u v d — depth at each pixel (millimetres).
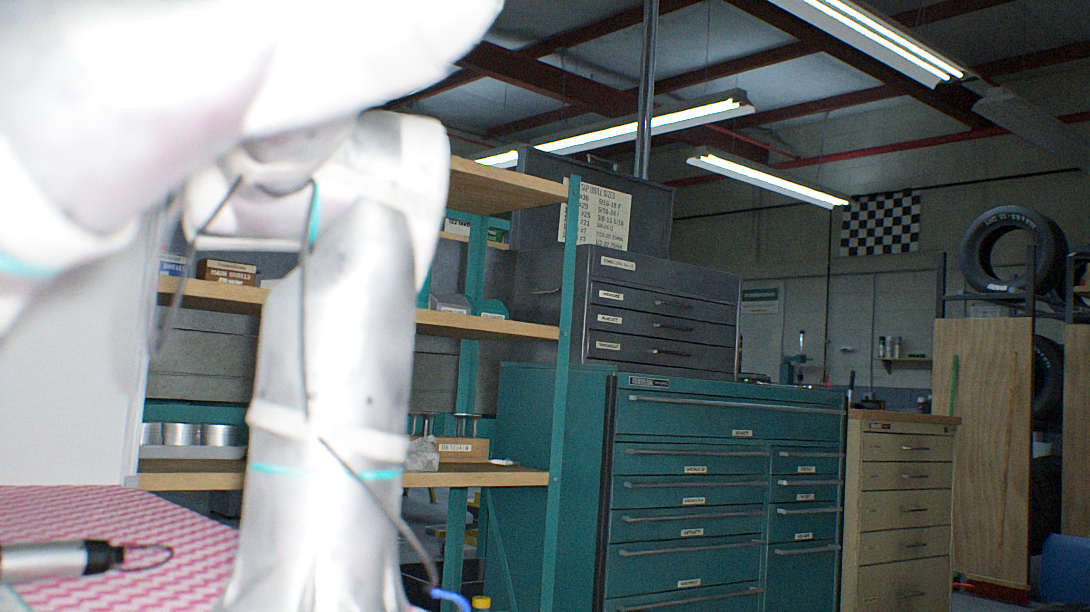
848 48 7762
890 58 5955
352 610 707
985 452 5140
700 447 2549
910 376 9654
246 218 739
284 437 720
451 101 10978
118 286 1494
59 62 359
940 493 3435
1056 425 5496
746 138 10135
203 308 2095
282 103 394
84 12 359
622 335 2564
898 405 9717
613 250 2548
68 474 1439
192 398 2162
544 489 2487
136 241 1513
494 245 2766
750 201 11499
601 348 2510
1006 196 9117
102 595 777
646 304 2630
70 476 1441
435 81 10423
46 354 1425
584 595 2327
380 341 741
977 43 8206
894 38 5613
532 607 2468
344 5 358
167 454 1950
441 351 2632
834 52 7652
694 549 2467
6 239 392
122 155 382
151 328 494
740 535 2651
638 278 2609
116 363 1488
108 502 1293
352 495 721
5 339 1391
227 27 370
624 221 3058
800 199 10944
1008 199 9099
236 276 1874
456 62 8524
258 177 658
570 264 2360
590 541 2334
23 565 776
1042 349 5384
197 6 369
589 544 2335
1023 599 4733
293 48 376
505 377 2671
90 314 1466
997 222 5543
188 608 756
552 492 2299
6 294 422
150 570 885
